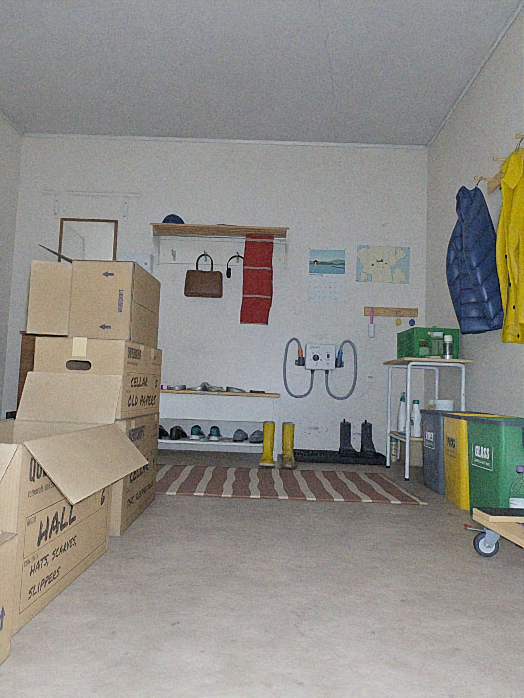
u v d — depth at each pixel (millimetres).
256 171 4060
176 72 3221
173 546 1593
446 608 1214
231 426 3920
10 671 884
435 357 2980
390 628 1100
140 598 1202
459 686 892
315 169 4055
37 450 1034
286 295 3986
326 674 913
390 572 1440
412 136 3910
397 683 894
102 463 1255
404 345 3320
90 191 4068
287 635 1051
